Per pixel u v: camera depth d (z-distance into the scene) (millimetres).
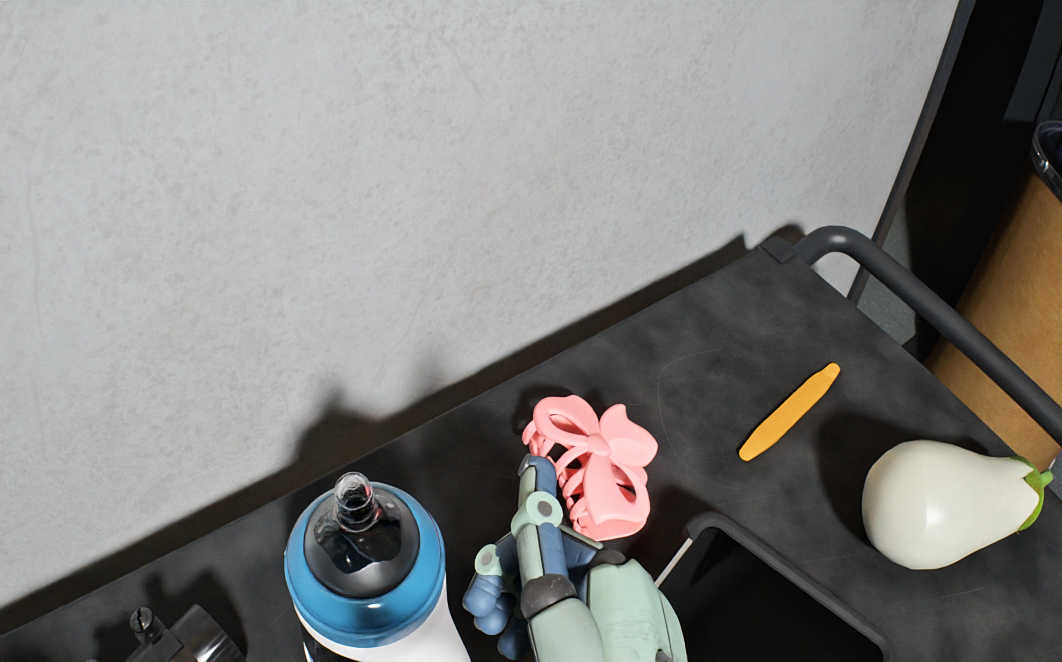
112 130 313
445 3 390
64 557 436
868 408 540
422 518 330
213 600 397
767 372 556
